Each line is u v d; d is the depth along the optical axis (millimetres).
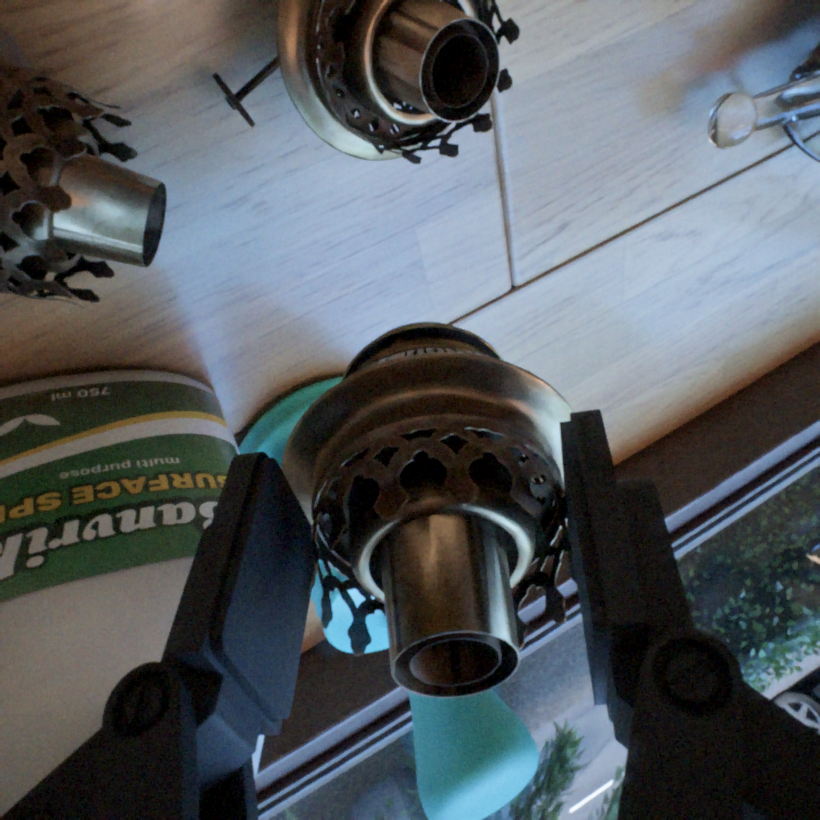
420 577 112
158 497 195
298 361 283
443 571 112
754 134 331
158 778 82
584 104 273
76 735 146
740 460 448
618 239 330
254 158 224
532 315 334
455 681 118
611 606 83
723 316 417
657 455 465
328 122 190
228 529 106
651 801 69
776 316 448
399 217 264
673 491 443
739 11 281
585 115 276
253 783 105
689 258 366
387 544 123
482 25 153
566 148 282
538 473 118
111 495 192
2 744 144
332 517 117
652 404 440
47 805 89
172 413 230
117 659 158
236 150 219
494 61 161
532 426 130
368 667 407
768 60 305
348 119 186
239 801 99
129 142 203
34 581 165
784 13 294
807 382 479
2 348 221
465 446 113
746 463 445
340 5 154
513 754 211
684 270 370
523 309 328
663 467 458
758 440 455
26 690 150
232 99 189
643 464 463
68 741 145
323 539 141
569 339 359
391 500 108
